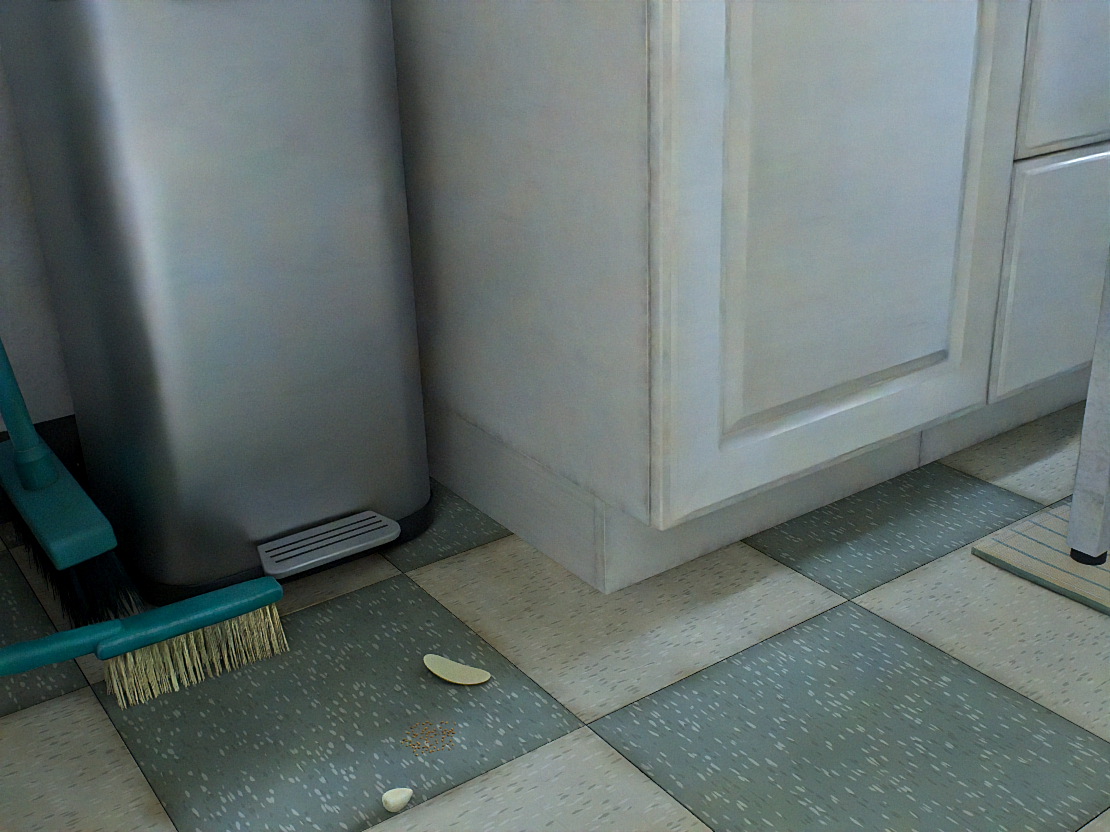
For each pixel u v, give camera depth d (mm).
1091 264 1313
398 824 872
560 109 1018
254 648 1087
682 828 860
